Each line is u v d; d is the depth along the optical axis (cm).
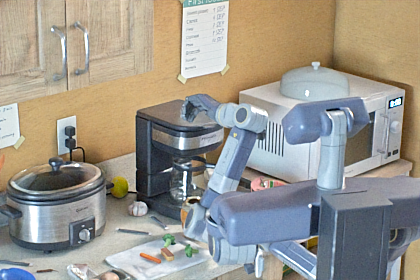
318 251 227.7
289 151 353.3
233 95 368.7
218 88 362.4
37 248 291.0
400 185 236.3
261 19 368.3
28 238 290.2
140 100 338.2
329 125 226.8
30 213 287.2
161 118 309.2
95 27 275.3
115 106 331.4
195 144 305.8
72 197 289.0
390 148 374.5
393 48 380.4
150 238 303.5
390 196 230.1
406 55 376.9
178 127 303.6
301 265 269.8
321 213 224.3
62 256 291.3
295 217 223.2
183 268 285.4
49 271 282.0
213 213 234.0
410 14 371.3
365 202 219.9
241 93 363.8
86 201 292.5
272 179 347.6
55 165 294.3
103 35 277.4
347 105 231.4
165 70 342.4
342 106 230.9
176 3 337.8
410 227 245.0
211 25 351.1
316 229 228.0
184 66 347.4
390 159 376.4
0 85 258.5
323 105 229.4
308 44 390.1
